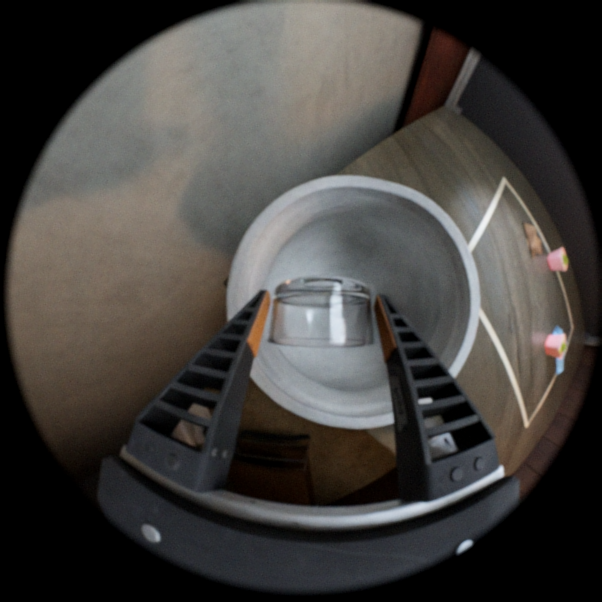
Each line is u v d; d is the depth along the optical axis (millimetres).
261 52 163
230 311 195
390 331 70
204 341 1272
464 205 385
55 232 125
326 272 397
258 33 108
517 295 344
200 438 1166
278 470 845
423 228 192
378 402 189
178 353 1026
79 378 325
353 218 300
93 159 125
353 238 350
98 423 517
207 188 432
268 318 317
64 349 237
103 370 455
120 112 103
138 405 930
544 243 314
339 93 405
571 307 255
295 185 752
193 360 58
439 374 54
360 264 381
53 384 190
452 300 186
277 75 247
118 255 323
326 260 383
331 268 394
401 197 178
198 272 688
